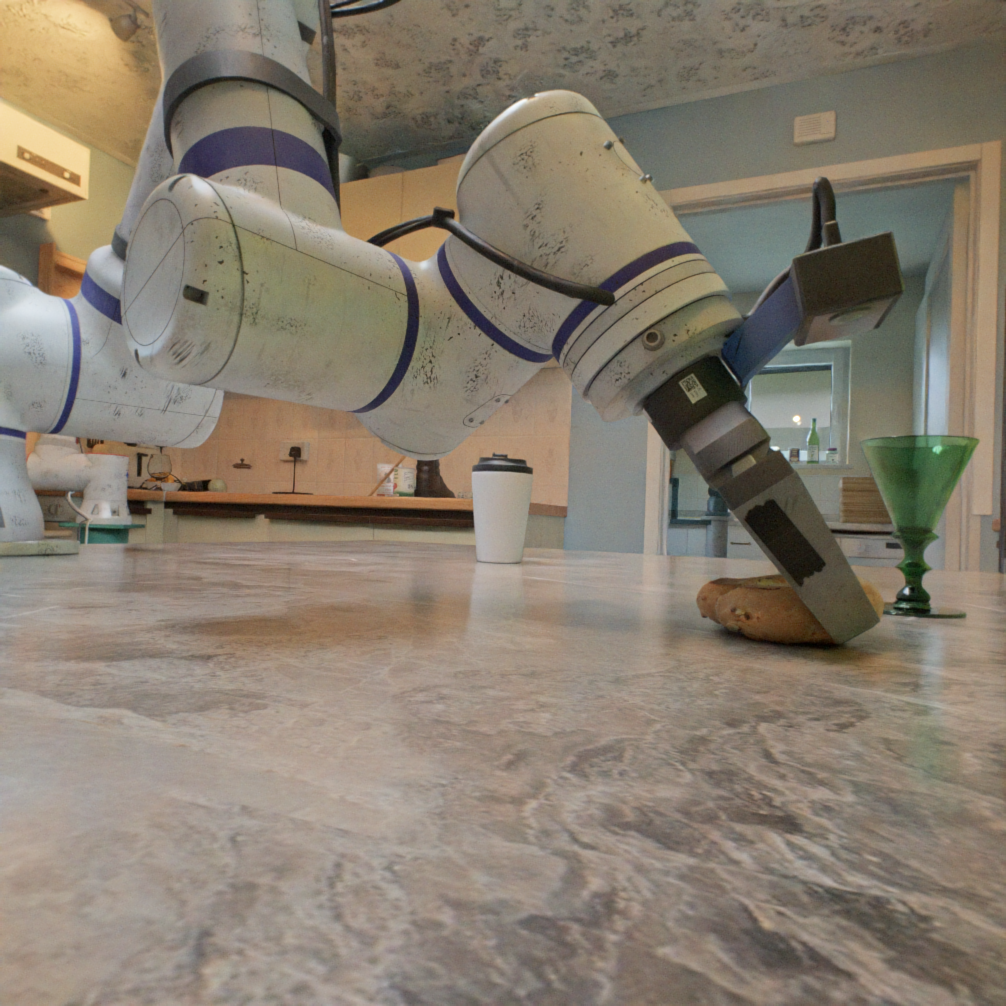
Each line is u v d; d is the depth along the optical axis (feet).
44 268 9.388
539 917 0.322
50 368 2.483
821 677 0.888
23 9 7.396
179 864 0.357
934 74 7.519
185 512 8.810
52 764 0.488
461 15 7.235
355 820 0.417
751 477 1.020
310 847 0.381
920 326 13.107
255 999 0.260
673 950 0.301
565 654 0.978
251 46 1.299
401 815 0.427
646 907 0.334
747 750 0.580
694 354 1.223
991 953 0.308
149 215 1.144
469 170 1.321
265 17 1.346
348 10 2.431
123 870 0.349
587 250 1.213
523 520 3.127
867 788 0.503
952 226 7.840
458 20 7.309
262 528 8.425
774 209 11.302
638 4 6.988
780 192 8.134
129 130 9.685
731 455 1.053
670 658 0.979
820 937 0.315
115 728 0.573
